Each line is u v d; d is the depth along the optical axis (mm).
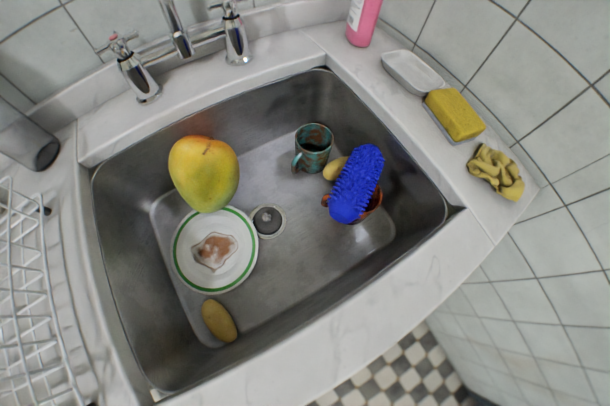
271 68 355
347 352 207
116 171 329
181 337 316
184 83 332
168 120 322
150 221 429
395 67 377
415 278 240
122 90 316
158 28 281
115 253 276
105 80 281
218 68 349
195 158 329
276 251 433
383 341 213
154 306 300
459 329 750
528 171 320
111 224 297
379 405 850
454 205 304
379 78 364
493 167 282
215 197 370
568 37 172
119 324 213
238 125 426
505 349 539
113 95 311
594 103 182
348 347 209
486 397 734
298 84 420
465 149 320
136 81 270
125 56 236
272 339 244
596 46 149
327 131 443
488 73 303
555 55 199
